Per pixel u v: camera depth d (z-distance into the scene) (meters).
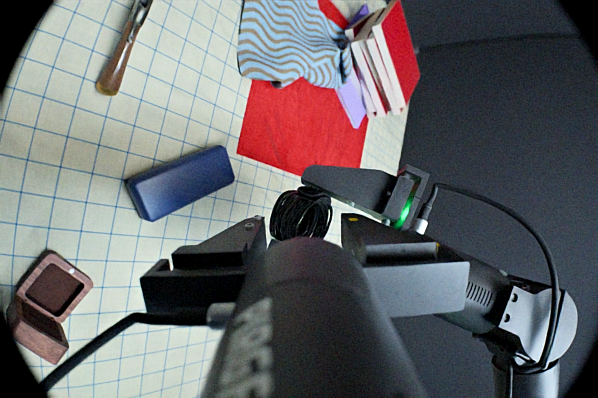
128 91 0.284
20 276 0.224
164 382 0.353
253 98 0.412
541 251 0.592
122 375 0.308
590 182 0.544
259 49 0.399
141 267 0.319
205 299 0.123
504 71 0.693
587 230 0.537
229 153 0.393
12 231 0.217
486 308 0.196
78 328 0.269
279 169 0.472
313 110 0.518
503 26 0.650
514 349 0.192
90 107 0.258
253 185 0.433
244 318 0.072
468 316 0.201
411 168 0.226
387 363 0.055
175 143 0.333
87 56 0.248
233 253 0.130
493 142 0.693
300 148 0.504
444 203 0.750
